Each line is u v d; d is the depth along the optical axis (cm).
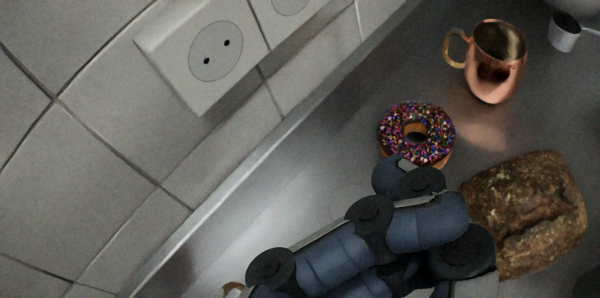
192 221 39.1
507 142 42.8
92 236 30.3
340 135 50.2
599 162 36.7
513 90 41.6
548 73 45.7
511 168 34.3
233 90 34.6
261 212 47.2
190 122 32.7
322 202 46.1
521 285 33.8
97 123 25.1
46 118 21.2
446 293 6.7
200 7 22.6
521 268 30.2
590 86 42.2
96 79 23.1
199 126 33.9
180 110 31.0
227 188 40.0
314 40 39.0
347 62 44.5
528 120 43.3
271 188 45.6
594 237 32.6
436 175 9.9
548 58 46.9
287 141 42.3
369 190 45.2
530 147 41.4
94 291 34.1
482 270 6.7
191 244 39.6
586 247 32.5
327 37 40.3
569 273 32.0
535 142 41.5
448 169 43.6
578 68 44.4
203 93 27.4
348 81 44.7
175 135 32.2
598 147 37.7
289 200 47.4
